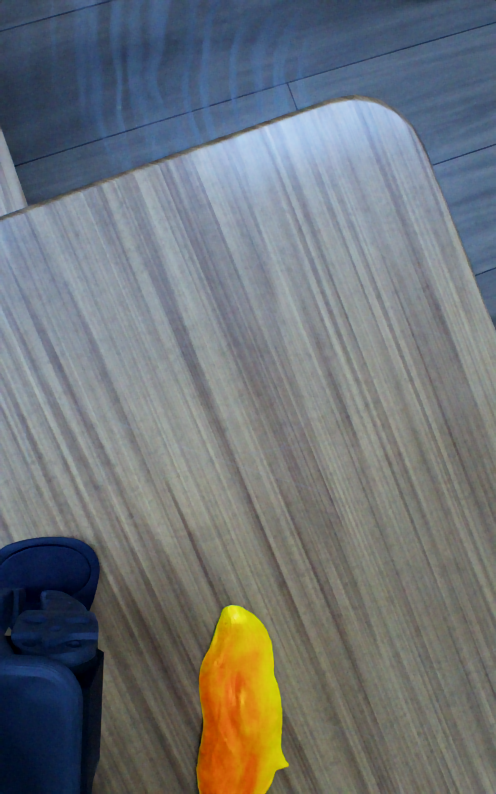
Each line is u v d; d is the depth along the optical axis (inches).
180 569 10.97
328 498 11.40
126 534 10.80
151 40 39.91
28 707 6.00
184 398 10.94
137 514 10.83
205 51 40.51
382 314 11.53
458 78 43.54
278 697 11.18
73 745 6.07
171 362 10.89
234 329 11.07
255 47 41.06
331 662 11.45
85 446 10.67
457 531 11.84
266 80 41.22
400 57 42.79
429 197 11.66
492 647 12.00
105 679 10.77
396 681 11.67
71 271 10.59
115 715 10.81
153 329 10.84
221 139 11.06
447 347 11.76
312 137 11.27
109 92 39.51
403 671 11.69
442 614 11.81
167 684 10.95
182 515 10.96
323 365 11.35
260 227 11.13
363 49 42.33
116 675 10.80
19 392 10.48
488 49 43.91
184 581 10.98
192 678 11.03
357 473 11.49
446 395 11.76
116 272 10.72
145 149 39.95
